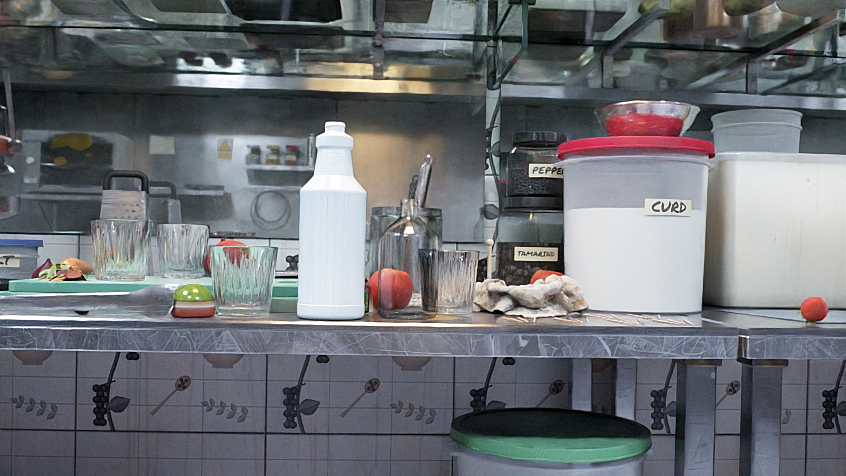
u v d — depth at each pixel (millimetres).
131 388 1650
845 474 1752
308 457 1673
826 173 1425
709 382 1046
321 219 1016
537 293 1161
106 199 1492
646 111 1272
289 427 1671
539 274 1405
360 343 997
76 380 1644
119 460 1647
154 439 1652
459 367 1697
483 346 1007
